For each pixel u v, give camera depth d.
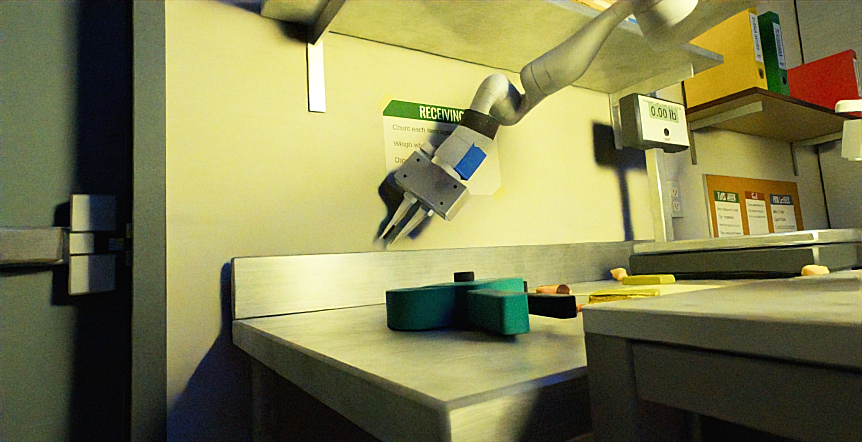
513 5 0.854
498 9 0.864
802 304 0.206
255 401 0.687
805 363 0.172
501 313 0.373
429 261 0.916
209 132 0.768
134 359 0.664
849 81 1.819
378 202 0.916
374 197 0.913
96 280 0.766
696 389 0.202
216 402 0.722
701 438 1.250
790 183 1.910
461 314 0.485
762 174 1.820
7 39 0.798
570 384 0.261
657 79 1.234
